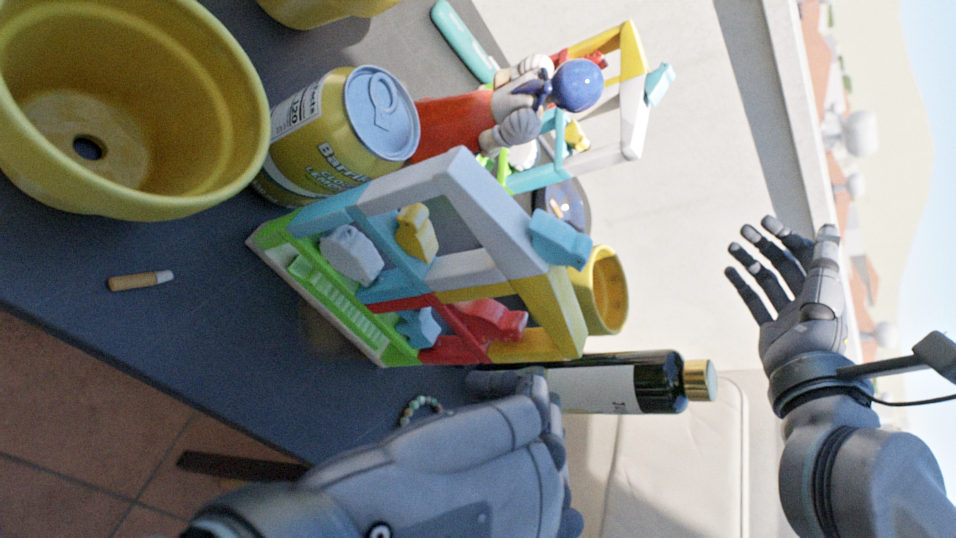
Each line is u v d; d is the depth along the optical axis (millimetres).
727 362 1071
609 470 939
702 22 556
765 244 464
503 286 269
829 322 369
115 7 222
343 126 270
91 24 223
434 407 443
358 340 378
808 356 349
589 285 520
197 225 306
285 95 367
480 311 305
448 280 283
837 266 396
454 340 359
